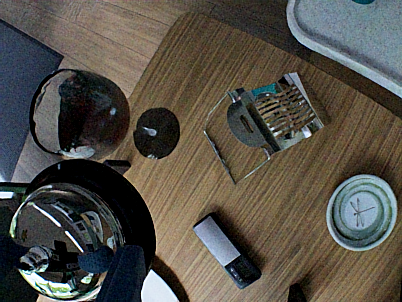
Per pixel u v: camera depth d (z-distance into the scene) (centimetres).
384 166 33.1
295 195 37.0
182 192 42.3
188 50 43.2
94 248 11.6
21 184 88.2
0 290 93.8
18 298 96.9
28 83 160.2
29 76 160.4
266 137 30.5
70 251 11.0
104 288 9.1
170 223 42.7
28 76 160.8
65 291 11.1
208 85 41.8
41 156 152.3
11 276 105.4
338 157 35.4
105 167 15.0
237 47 40.6
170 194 42.9
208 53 42.1
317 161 36.3
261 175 38.7
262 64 39.3
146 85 45.2
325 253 35.1
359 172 34.3
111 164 40.4
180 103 43.1
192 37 43.1
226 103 40.8
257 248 38.3
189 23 43.4
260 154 38.9
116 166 41.4
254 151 39.2
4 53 174.4
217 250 38.3
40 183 14.4
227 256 37.8
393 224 30.2
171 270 42.2
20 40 168.1
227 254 37.8
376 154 33.6
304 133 34.7
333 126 35.8
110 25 141.0
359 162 34.4
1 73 173.2
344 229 33.6
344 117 35.3
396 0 32.8
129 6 137.9
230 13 119.7
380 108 33.6
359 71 35.1
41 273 10.9
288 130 37.8
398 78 33.0
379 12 33.9
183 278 41.5
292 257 36.6
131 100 46.0
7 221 137.0
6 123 166.1
